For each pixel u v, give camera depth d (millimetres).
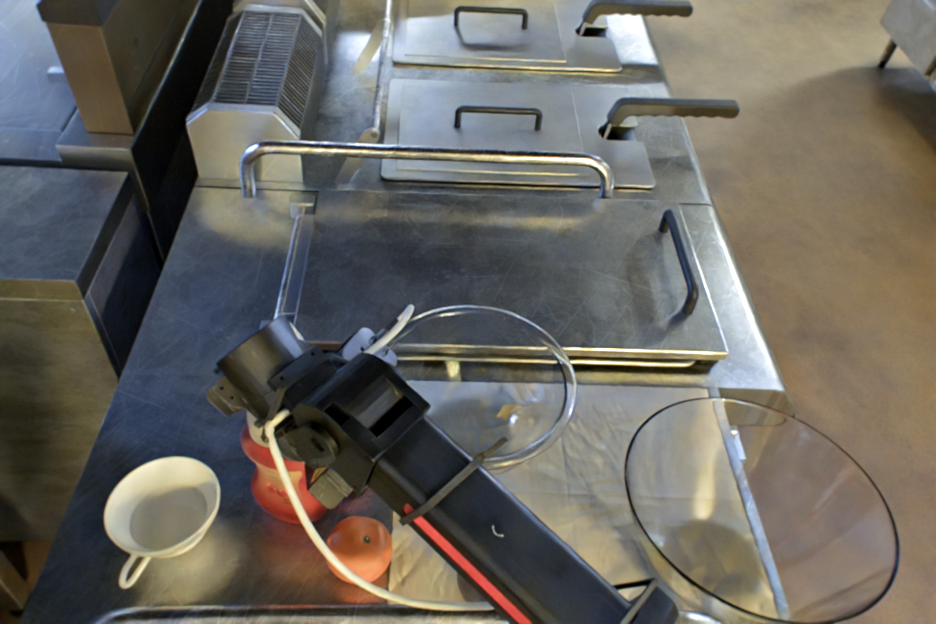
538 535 505
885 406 2201
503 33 1697
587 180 1343
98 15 1178
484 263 1140
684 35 3709
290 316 1064
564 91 1541
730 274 1201
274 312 1095
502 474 928
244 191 1260
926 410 2200
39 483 1493
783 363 2291
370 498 899
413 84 1535
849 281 2555
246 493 896
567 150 1399
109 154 1300
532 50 1651
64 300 1148
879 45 3698
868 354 2335
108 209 1231
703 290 1123
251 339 563
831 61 3581
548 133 1435
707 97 3327
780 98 3343
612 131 1514
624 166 1377
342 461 531
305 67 1374
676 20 3813
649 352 1039
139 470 845
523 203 1245
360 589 825
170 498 874
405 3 1775
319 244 1150
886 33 3782
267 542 856
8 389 1291
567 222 1217
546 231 1199
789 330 2387
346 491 706
